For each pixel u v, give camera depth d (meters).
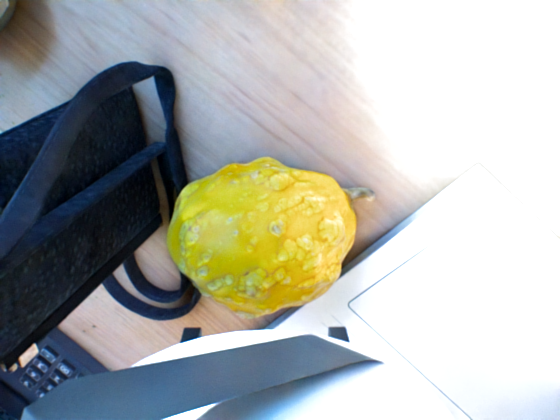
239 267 0.196
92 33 0.253
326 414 0.079
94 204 0.233
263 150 0.251
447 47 0.203
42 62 0.271
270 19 0.221
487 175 0.216
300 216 0.204
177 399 0.064
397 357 0.266
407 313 0.252
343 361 0.090
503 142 0.212
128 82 0.222
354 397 0.085
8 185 0.191
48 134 0.208
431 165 0.226
